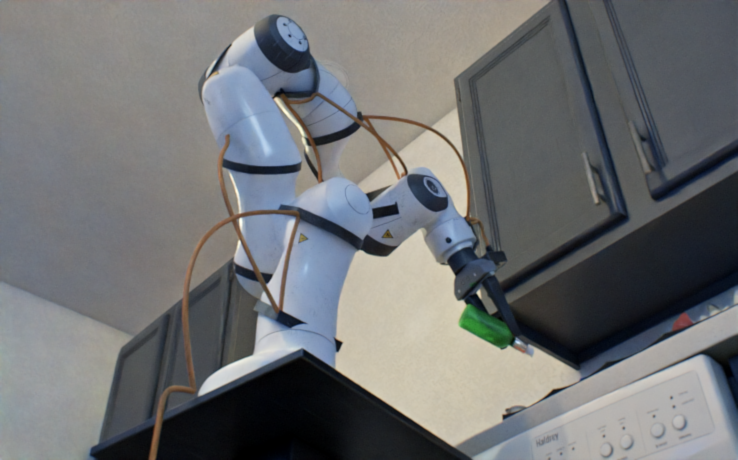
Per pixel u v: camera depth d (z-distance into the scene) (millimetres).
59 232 3291
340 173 1619
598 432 1042
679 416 977
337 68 2733
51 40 2658
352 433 1018
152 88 2793
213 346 2652
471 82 2250
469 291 1627
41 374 3401
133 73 2750
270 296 1146
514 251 1825
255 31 1409
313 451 1038
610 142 1777
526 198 1876
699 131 1598
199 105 2845
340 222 1222
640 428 1005
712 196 1605
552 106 1957
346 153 3004
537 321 1884
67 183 3103
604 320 1882
